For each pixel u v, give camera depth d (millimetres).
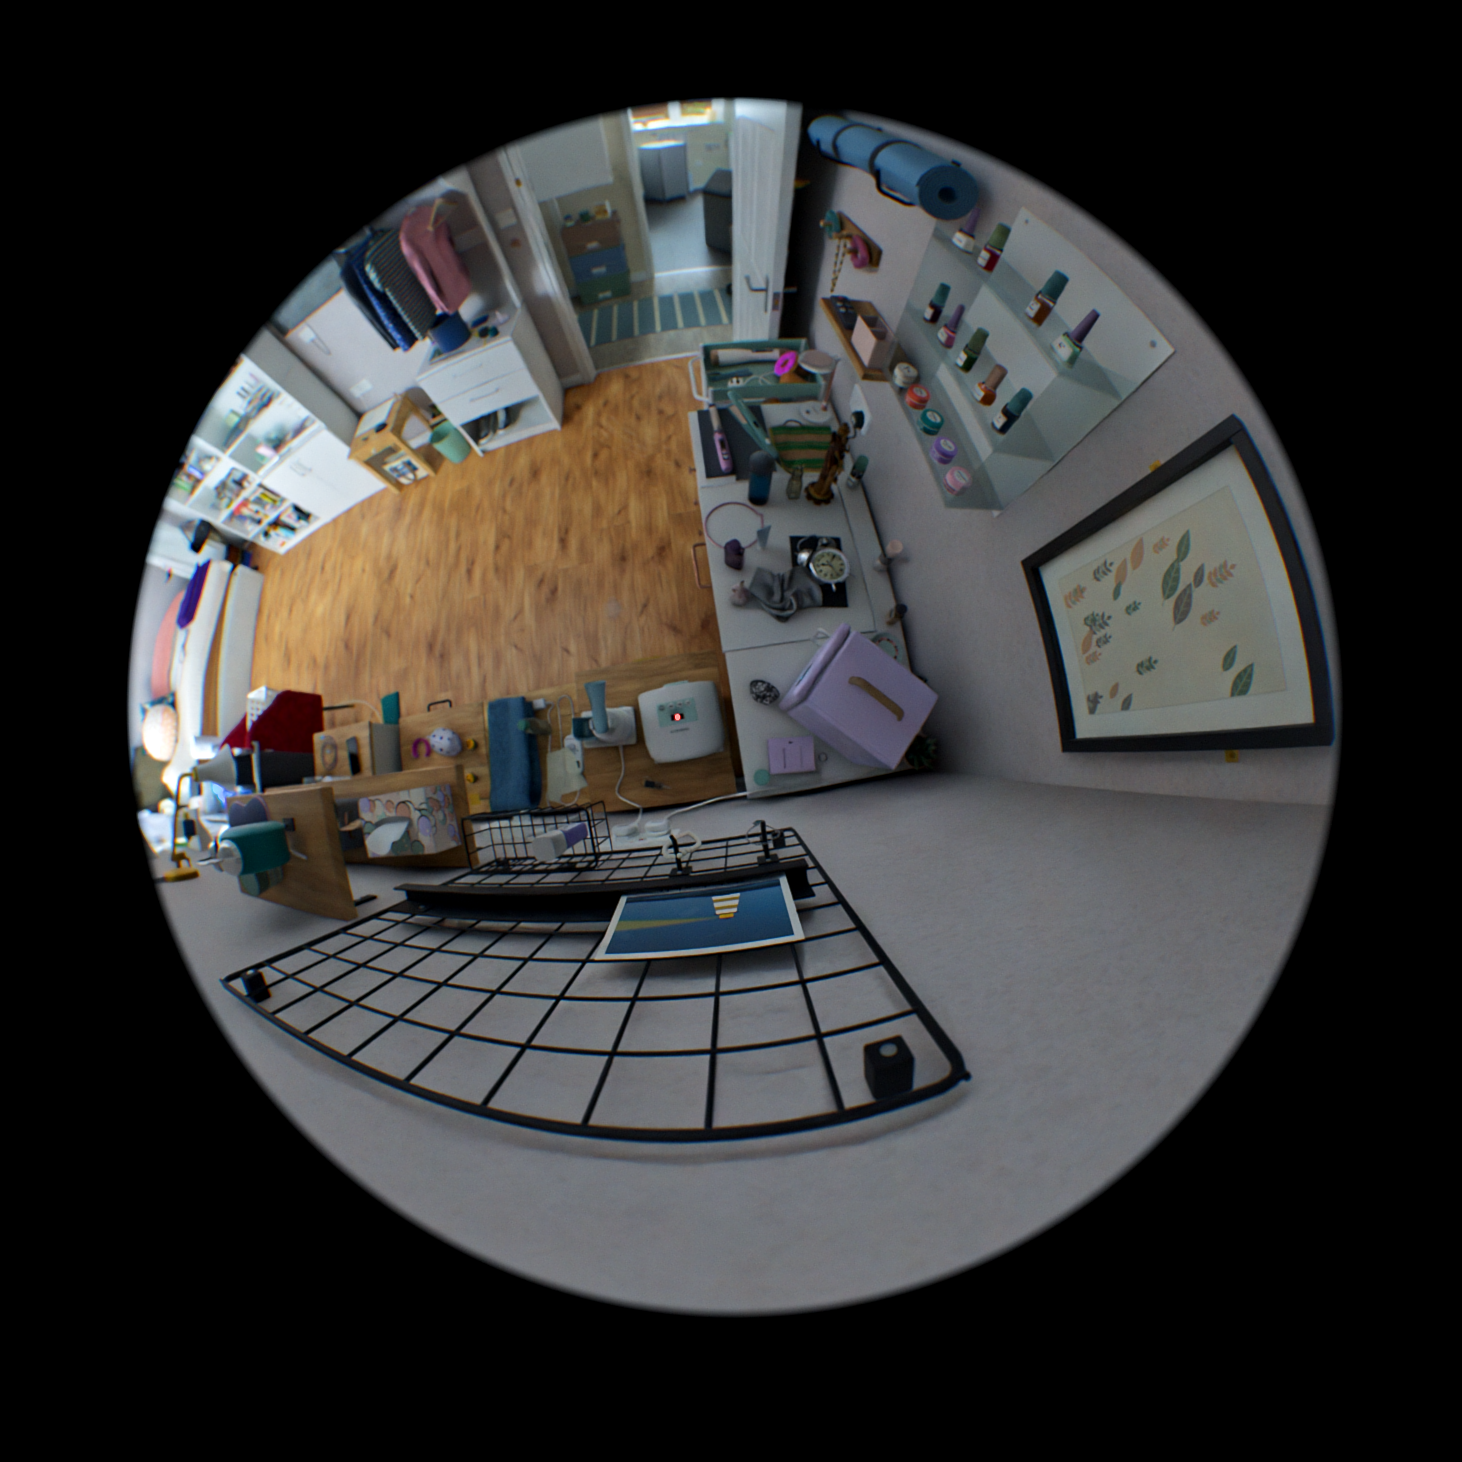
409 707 1744
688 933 264
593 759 1094
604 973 250
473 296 1049
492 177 450
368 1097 81
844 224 527
